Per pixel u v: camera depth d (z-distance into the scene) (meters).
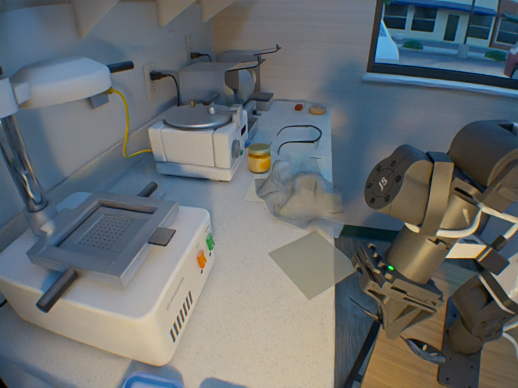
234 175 0.825
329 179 0.811
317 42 1.336
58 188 0.582
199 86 0.926
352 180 1.688
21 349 0.368
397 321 0.339
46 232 0.387
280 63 1.419
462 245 0.302
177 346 0.400
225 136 0.705
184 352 0.392
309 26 1.305
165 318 0.344
